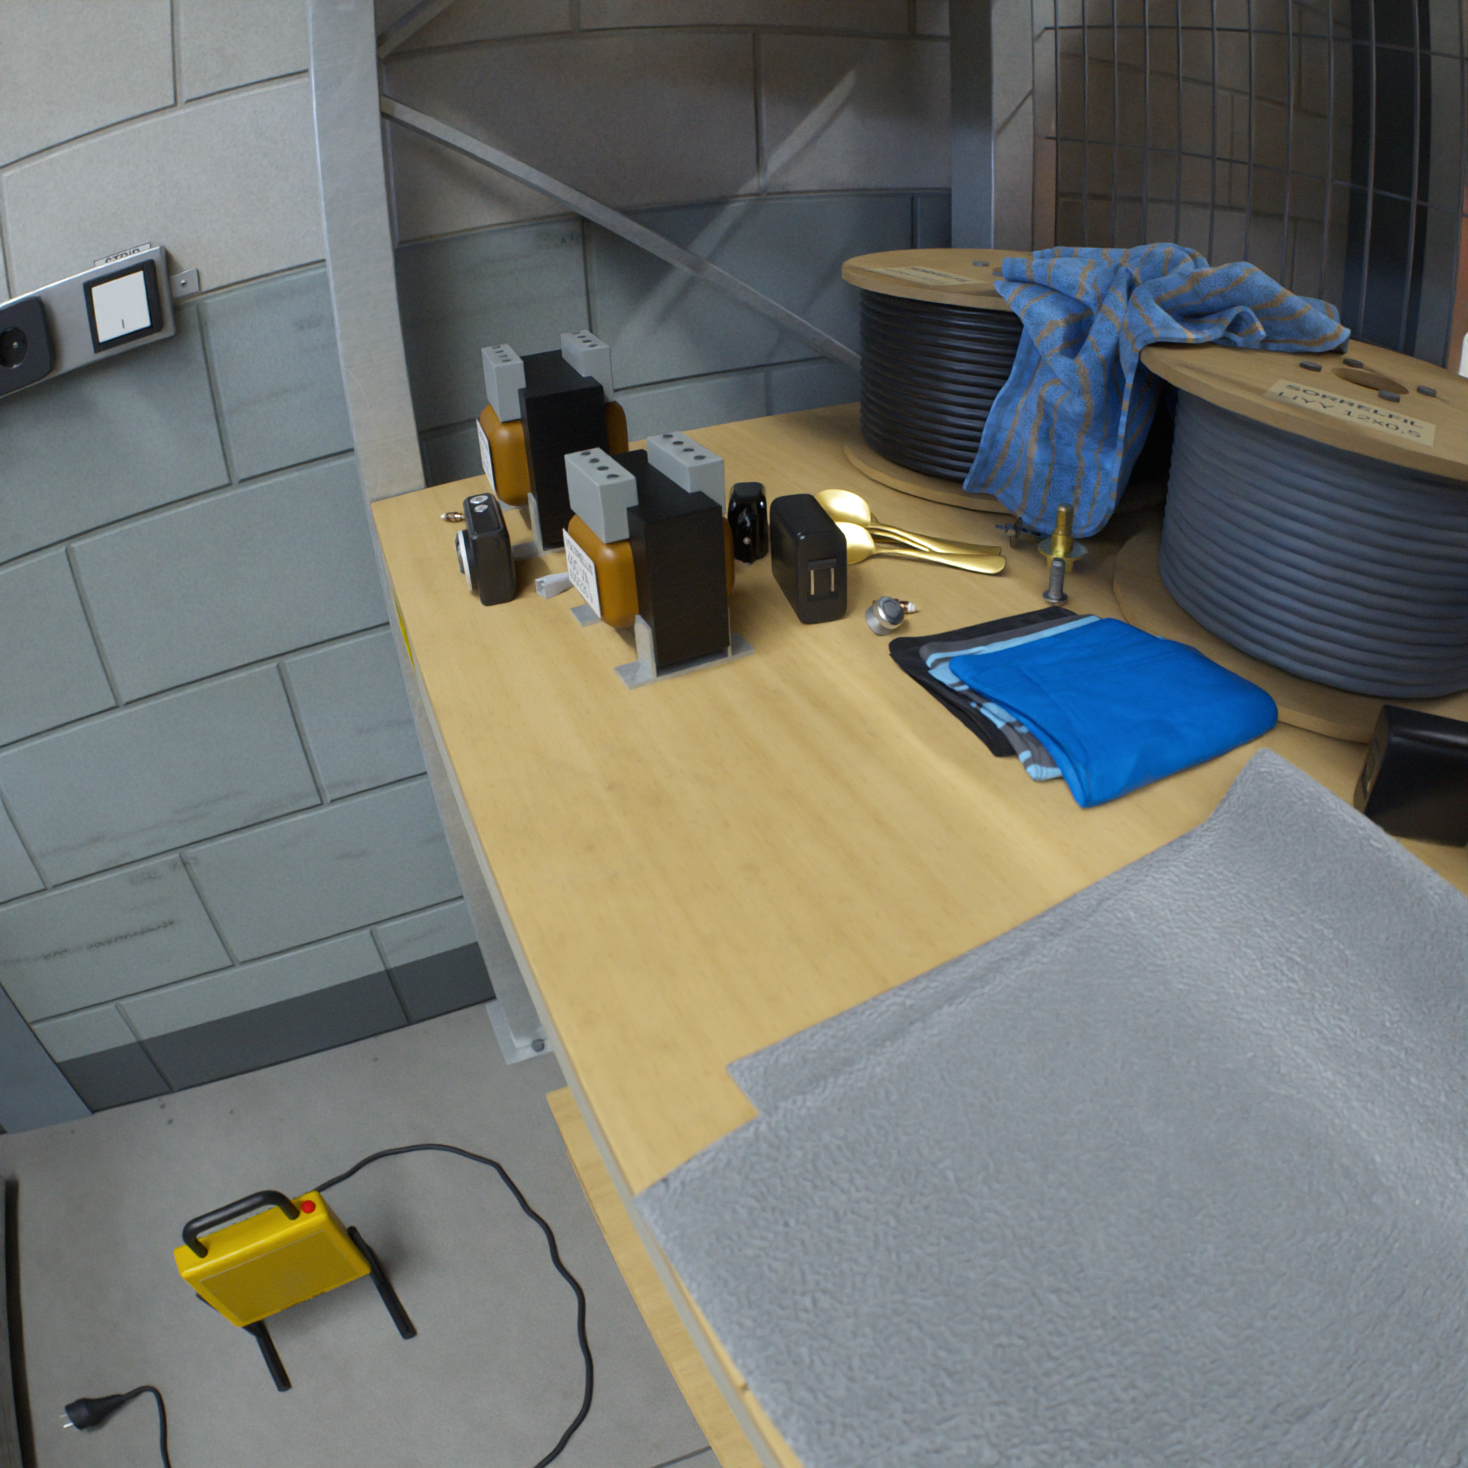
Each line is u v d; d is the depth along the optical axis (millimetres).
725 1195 290
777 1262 269
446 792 1039
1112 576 667
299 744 1042
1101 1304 246
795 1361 241
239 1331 871
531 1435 813
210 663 946
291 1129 1142
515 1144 1150
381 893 1187
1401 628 476
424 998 1299
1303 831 389
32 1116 1054
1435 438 420
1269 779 411
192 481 849
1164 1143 293
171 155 679
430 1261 995
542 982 381
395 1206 1057
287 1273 828
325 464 913
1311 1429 194
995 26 868
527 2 761
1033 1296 251
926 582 663
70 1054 1055
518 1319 939
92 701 891
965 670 522
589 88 839
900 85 973
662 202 938
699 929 405
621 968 387
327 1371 848
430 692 567
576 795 482
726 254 999
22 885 927
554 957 392
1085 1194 280
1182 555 579
